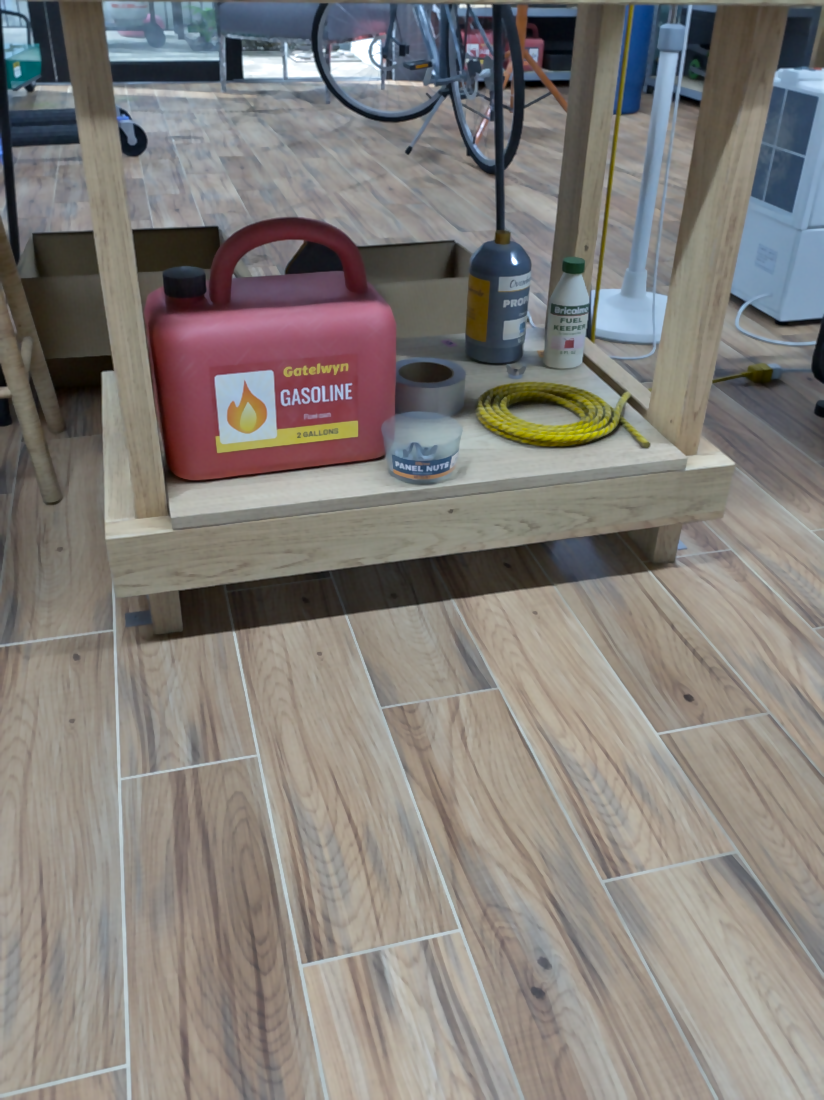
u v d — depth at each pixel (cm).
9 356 143.1
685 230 124.4
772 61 108.4
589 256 157.7
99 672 121.1
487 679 121.5
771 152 226.8
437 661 124.3
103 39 90.4
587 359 165.6
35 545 145.2
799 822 103.0
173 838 99.4
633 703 118.3
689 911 93.3
